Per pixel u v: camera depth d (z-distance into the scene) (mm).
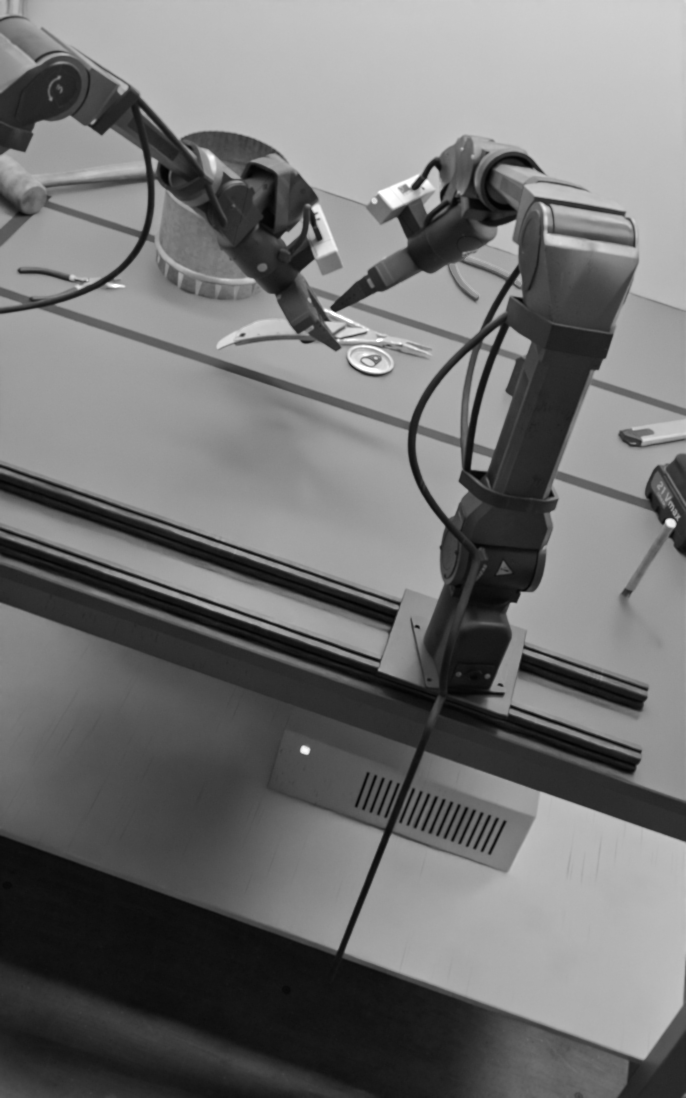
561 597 1463
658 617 1475
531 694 1341
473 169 1324
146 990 1799
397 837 1781
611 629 1443
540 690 1349
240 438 1545
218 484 1475
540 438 1148
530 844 1822
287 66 1952
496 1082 1814
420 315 1842
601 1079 1853
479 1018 1880
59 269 1724
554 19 1827
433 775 1717
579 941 1723
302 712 1747
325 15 1897
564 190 1150
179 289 1753
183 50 1975
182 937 1870
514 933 1710
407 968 1637
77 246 1775
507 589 1249
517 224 1145
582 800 1326
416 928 1682
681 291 2009
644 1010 1668
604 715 1343
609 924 1753
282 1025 1806
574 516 1578
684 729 1353
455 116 1936
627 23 1808
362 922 1671
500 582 1233
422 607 1360
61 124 2021
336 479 1529
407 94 1934
